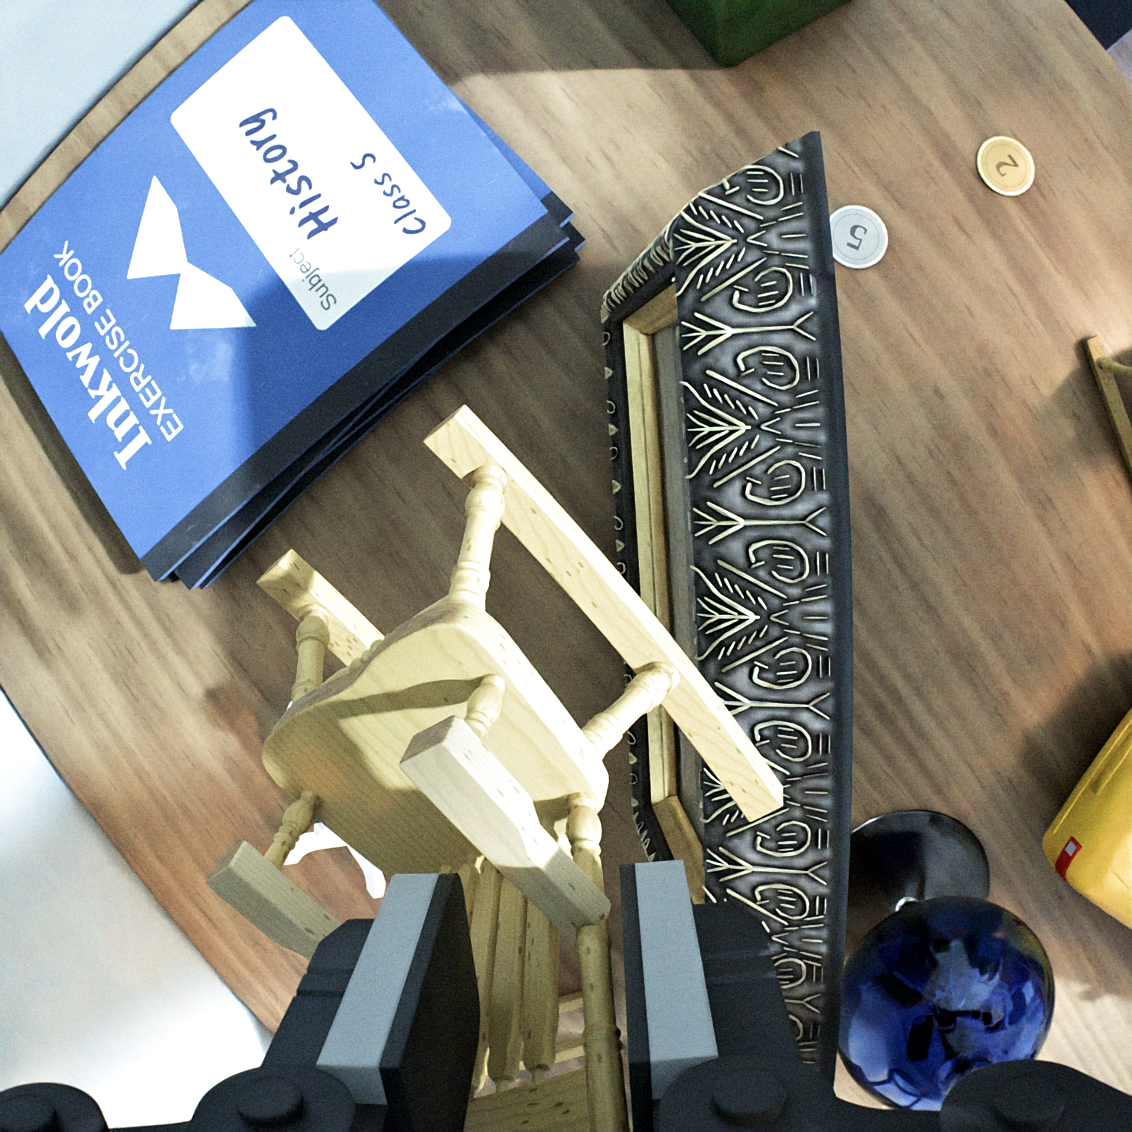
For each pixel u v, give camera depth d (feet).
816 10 1.043
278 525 1.282
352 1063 0.218
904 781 1.226
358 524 1.267
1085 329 1.107
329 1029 0.253
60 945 1.223
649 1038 0.223
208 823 1.370
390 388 1.188
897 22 1.076
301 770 0.419
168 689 1.344
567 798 0.397
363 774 0.412
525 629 1.260
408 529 1.260
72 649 1.359
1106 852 1.001
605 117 1.147
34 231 1.173
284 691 1.318
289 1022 0.256
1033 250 1.101
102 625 1.344
